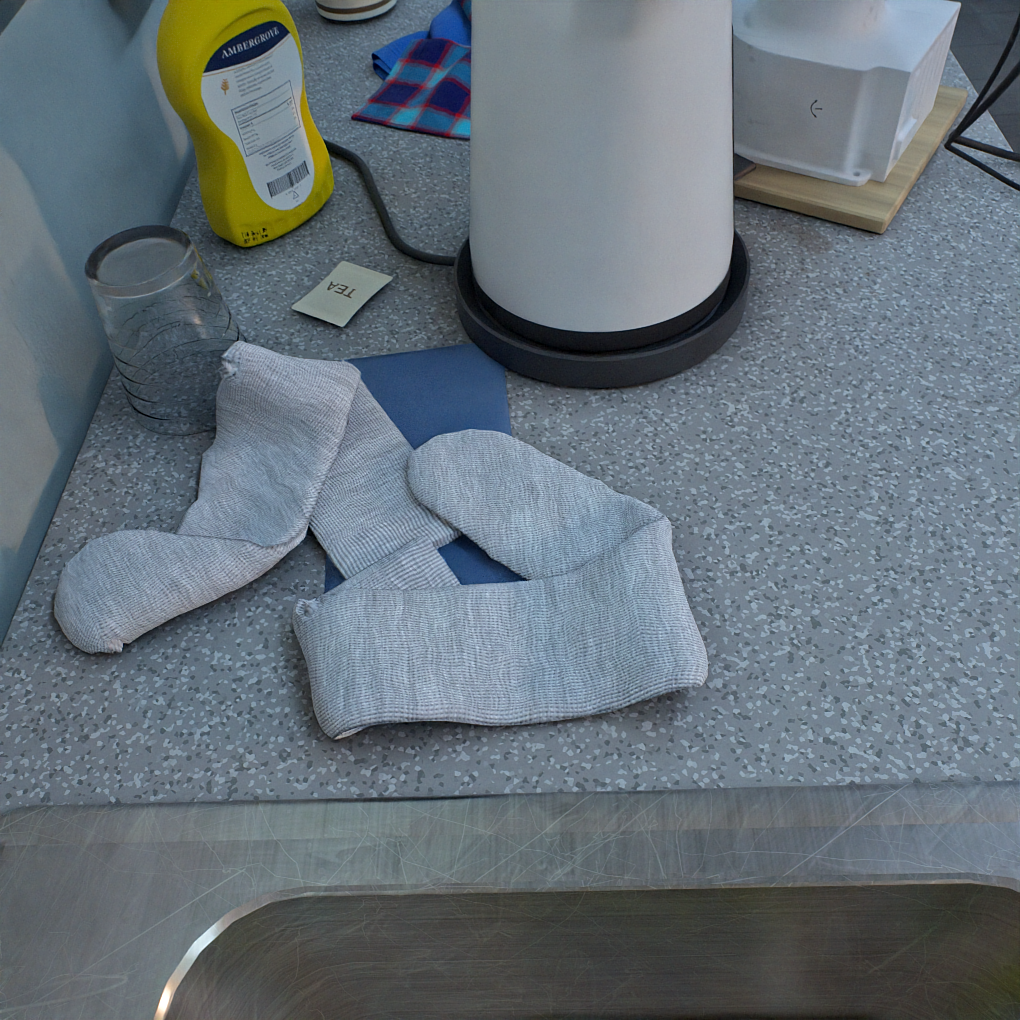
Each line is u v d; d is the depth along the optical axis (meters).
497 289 0.548
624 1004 0.474
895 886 0.369
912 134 0.645
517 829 0.389
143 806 0.406
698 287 0.534
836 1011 0.478
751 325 0.579
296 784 0.411
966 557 0.460
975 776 0.392
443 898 0.382
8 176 0.517
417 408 0.551
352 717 0.402
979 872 0.366
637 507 0.475
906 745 0.402
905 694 0.417
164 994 0.359
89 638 0.449
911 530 0.473
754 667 0.431
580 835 0.386
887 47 0.607
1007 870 0.365
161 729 0.433
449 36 0.810
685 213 0.497
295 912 0.390
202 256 0.666
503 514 0.482
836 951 0.419
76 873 0.391
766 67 0.623
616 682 0.414
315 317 0.614
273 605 0.472
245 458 0.522
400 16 0.889
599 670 0.420
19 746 0.432
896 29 0.622
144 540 0.469
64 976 0.365
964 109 0.716
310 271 0.646
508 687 0.422
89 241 0.604
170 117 0.741
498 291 0.548
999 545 0.463
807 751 0.404
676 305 0.533
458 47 0.803
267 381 0.501
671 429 0.528
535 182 0.483
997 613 0.440
